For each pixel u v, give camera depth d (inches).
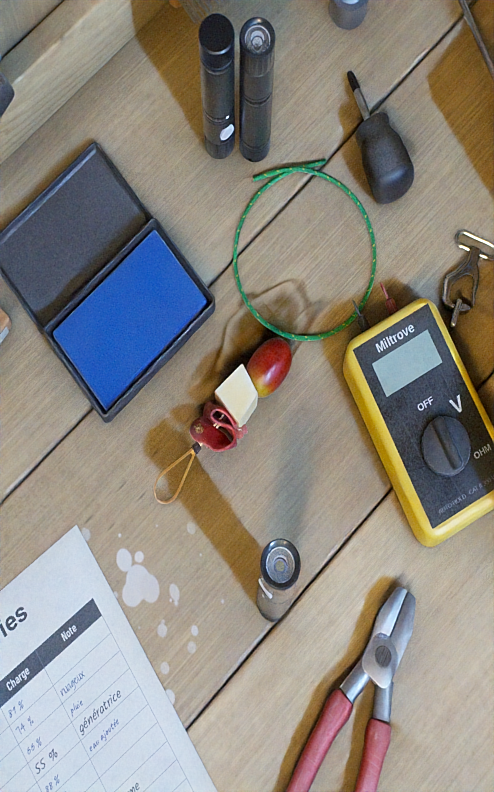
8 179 31.04
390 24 32.45
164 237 30.31
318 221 30.88
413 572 28.46
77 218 30.66
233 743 27.34
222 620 28.08
